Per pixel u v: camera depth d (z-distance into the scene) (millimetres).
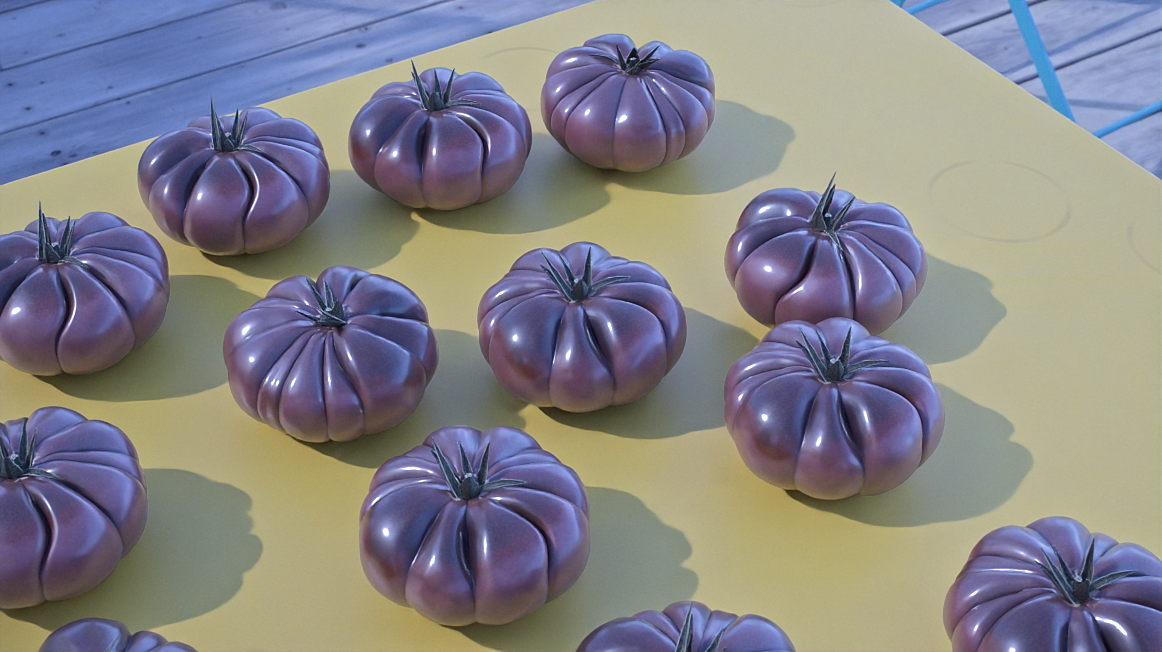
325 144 957
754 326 847
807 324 772
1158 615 647
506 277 805
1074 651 640
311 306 775
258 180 848
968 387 816
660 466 774
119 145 2265
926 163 951
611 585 722
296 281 788
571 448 782
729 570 729
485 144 883
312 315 772
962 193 931
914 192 931
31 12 2513
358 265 878
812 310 799
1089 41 2491
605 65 925
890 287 805
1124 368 827
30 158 2241
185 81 2380
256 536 740
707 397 808
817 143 964
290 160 863
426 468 700
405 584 678
